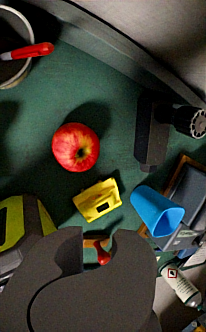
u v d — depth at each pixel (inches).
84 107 10.20
